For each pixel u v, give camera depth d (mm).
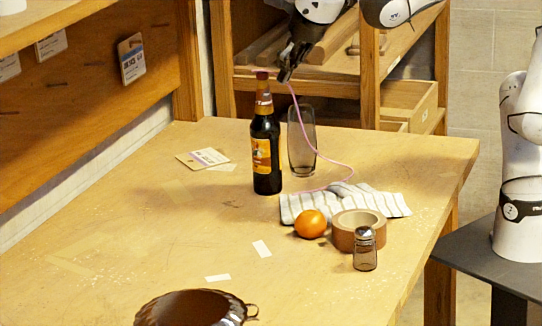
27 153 2088
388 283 1913
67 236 2153
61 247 2108
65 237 2149
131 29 2445
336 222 2045
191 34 2665
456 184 2310
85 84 2273
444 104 3805
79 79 2247
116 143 2532
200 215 2218
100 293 1926
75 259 2056
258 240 2097
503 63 3751
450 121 3901
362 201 2140
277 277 1952
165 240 2116
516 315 2372
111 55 2368
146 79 2539
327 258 2013
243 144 2590
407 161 2443
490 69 3775
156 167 2476
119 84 2415
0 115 1981
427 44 3820
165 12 2603
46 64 2123
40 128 2124
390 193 2193
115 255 2064
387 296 1870
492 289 2404
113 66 2381
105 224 2198
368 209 2094
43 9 1678
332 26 3163
